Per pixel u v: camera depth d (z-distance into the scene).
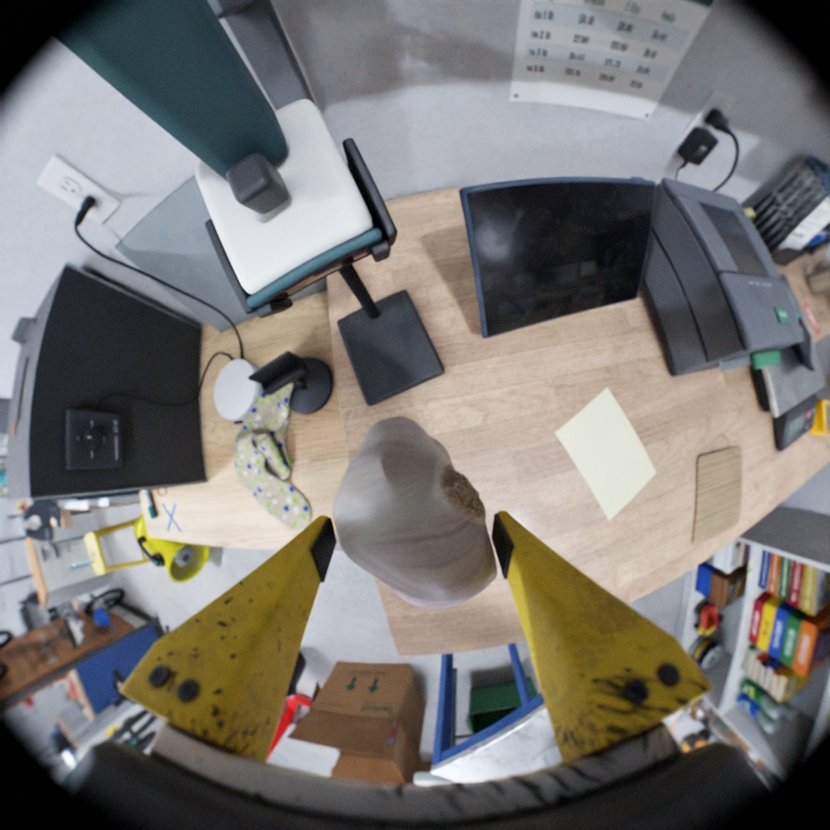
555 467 0.317
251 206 0.070
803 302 0.253
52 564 0.847
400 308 0.346
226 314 0.527
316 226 0.095
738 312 0.156
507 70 0.167
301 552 0.068
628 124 0.212
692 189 0.174
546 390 0.330
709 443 0.284
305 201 0.089
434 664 1.089
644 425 0.306
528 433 0.326
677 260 0.226
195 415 0.538
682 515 0.278
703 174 0.256
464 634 0.301
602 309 0.332
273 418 0.521
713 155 0.204
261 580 0.053
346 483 0.074
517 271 0.250
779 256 0.248
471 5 0.089
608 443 0.311
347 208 0.093
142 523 0.999
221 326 0.558
